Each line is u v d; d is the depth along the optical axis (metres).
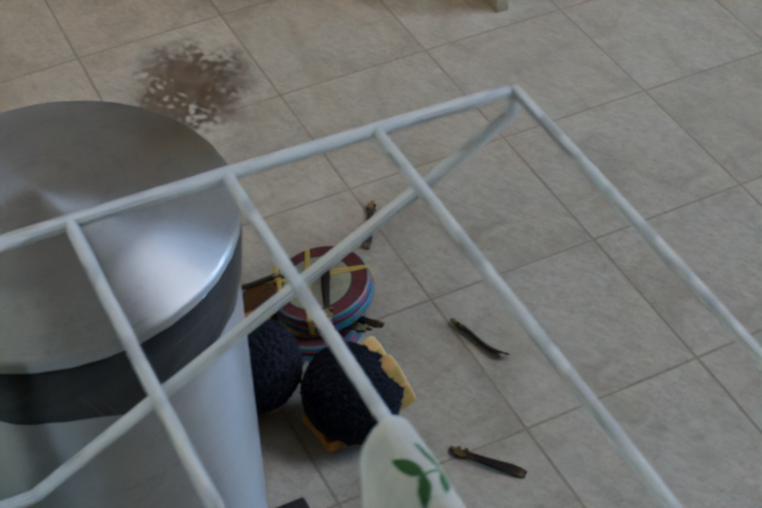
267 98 1.867
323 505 1.405
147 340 0.928
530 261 1.639
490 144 1.788
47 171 0.994
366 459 0.578
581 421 1.470
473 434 1.463
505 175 1.745
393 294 1.608
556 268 1.630
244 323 0.756
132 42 1.966
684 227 1.671
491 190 1.727
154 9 2.022
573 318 1.574
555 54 1.917
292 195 1.731
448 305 1.594
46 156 1.008
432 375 1.522
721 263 1.627
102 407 0.944
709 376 1.507
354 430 1.408
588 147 1.778
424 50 1.931
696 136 1.788
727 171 1.740
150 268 0.940
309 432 1.471
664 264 1.629
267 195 1.732
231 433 1.063
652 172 1.742
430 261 1.644
